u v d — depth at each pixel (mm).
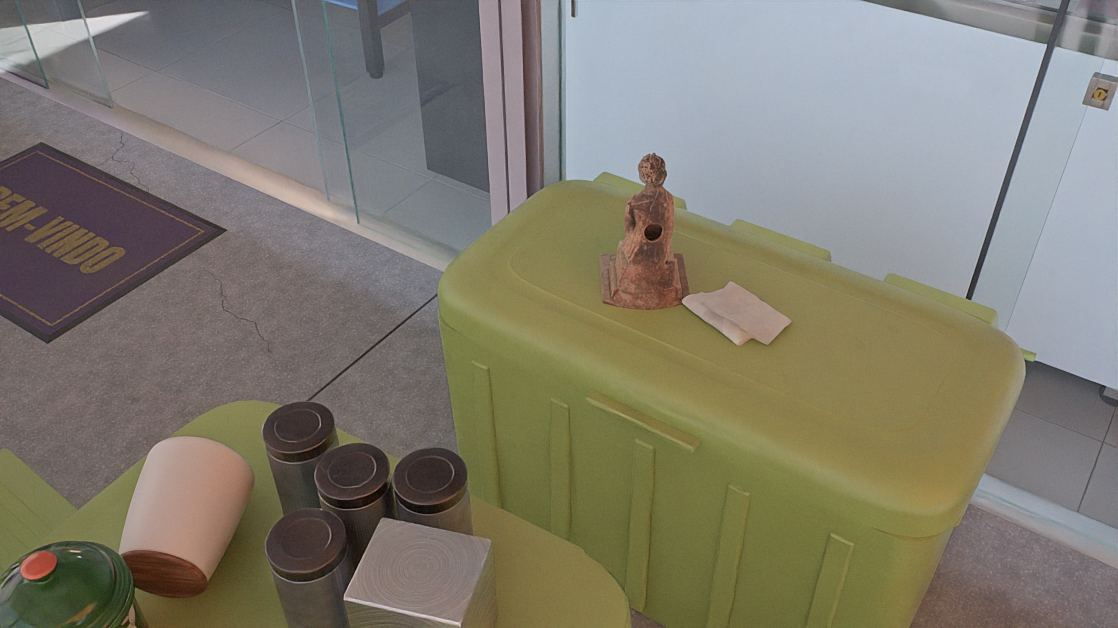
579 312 1719
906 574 1507
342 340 2613
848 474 1456
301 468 1199
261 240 2948
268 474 1342
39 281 2800
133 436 2361
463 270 1810
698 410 1558
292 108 3543
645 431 1654
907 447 1481
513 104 2183
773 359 1622
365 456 1175
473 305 1753
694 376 1595
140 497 1171
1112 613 1985
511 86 2158
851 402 1548
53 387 2488
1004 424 1561
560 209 1954
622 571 1940
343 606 1120
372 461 1169
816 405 1544
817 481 1476
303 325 2659
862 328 1678
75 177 3203
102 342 2613
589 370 1644
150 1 4248
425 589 1034
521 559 1236
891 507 1434
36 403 2446
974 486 1470
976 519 2161
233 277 2816
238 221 3022
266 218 3033
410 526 1095
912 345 1646
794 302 1731
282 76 3726
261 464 1355
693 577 1812
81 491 2237
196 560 1145
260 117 3496
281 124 3459
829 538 1534
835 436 1496
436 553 1068
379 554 1067
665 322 1693
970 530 2140
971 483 1461
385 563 1058
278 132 3418
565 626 1165
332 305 2720
